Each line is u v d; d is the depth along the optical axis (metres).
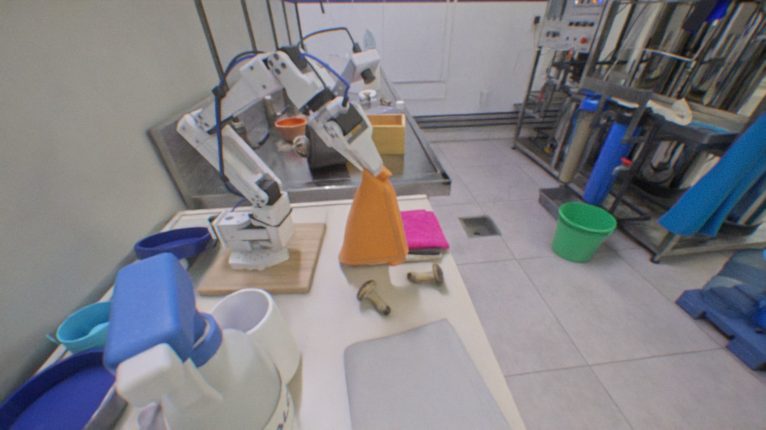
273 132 1.021
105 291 0.446
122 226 0.486
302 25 2.370
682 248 1.518
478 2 2.418
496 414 0.293
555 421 0.962
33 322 0.348
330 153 0.718
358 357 0.333
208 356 0.176
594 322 1.270
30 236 0.351
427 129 3.008
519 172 2.494
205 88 0.788
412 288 0.443
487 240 1.742
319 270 0.477
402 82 2.713
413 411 0.294
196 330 0.170
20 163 0.347
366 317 0.401
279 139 0.961
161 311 0.126
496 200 2.119
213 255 0.510
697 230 1.344
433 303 0.420
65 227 0.393
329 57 1.538
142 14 0.569
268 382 0.213
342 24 2.397
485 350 0.360
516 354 1.154
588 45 1.887
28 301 0.345
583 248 1.501
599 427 0.947
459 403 0.300
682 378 1.071
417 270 0.475
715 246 1.536
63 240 0.389
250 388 0.197
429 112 2.907
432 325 0.367
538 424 0.955
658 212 1.796
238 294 0.305
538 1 2.464
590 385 1.054
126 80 0.517
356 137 0.329
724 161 1.180
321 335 0.379
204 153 0.370
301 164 0.792
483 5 2.434
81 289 0.409
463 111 2.942
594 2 1.813
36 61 0.372
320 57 2.518
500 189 2.252
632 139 1.377
